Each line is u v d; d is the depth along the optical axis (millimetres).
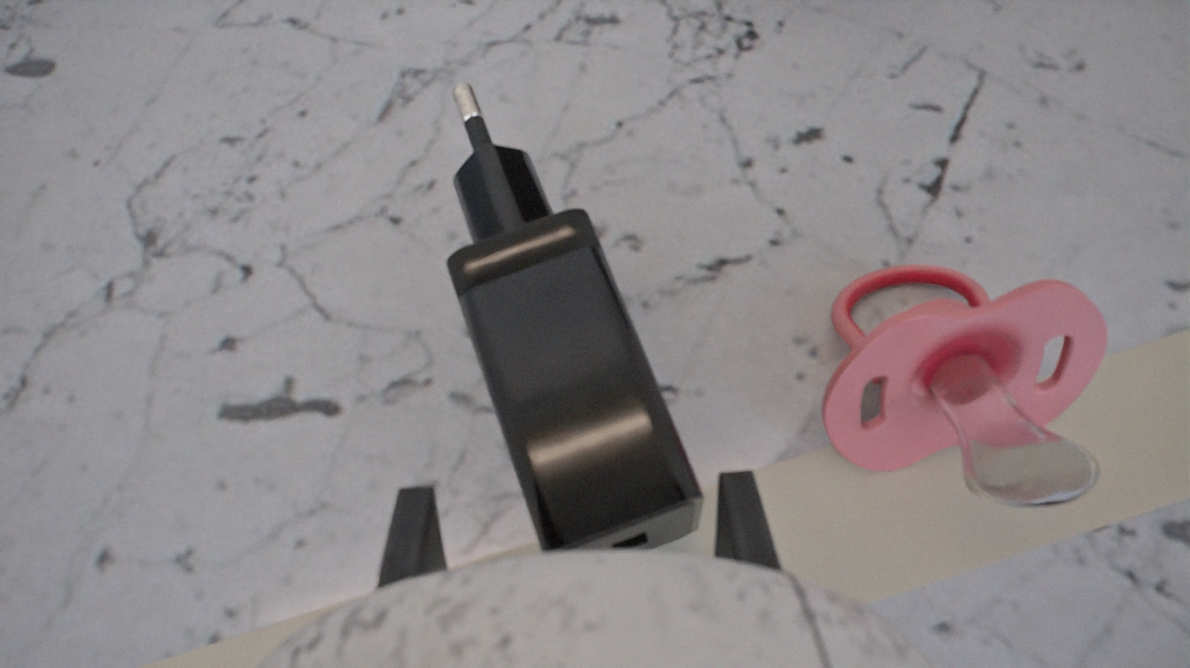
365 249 178
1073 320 133
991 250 165
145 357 174
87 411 171
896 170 173
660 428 122
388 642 70
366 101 190
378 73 193
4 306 181
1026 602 144
